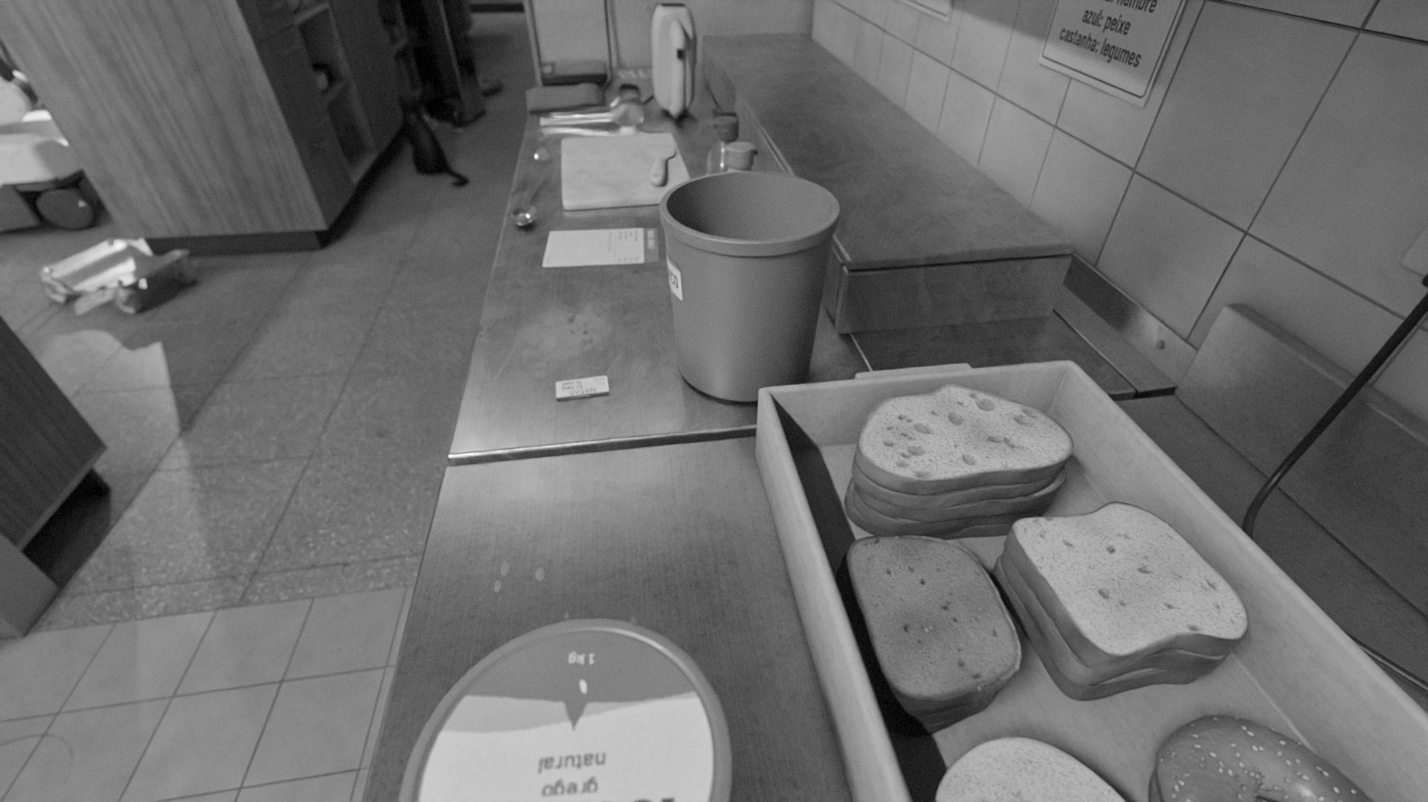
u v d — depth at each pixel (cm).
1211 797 32.2
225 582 153.9
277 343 230.1
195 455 186.7
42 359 222.3
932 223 72.8
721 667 42.0
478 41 619.1
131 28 227.6
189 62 235.7
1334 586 47.0
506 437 58.8
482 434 59.1
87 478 171.5
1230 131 57.5
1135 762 37.0
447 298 254.4
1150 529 43.0
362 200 327.8
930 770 36.5
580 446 58.4
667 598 45.9
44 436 156.7
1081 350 69.5
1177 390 63.1
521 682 28.9
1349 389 47.3
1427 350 45.0
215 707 131.4
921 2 109.9
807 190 60.9
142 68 234.9
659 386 64.6
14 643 142.4
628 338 71.2
